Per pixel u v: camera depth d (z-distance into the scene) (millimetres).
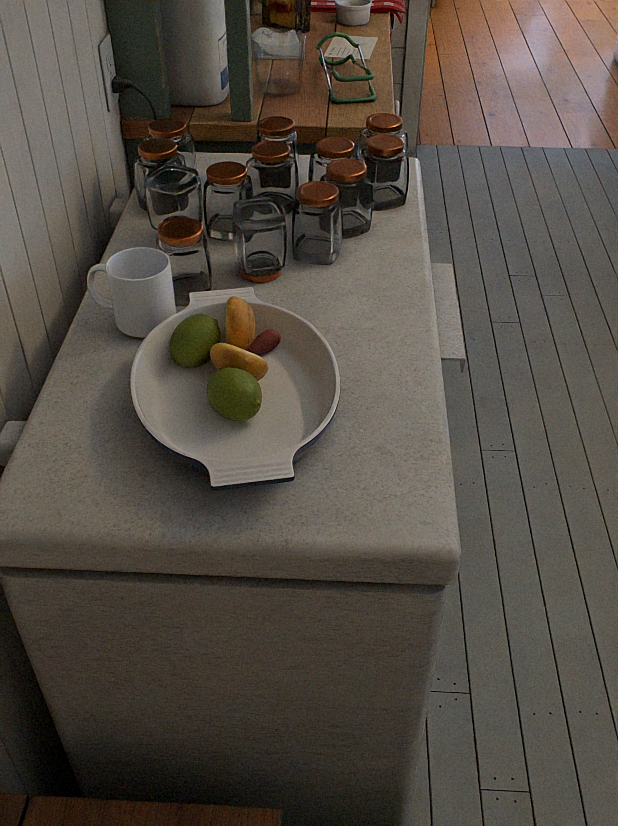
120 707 1072
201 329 1028
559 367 2456
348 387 1045
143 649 983
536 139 3670
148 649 983
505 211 3173
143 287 1062
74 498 903
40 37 1180
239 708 1059
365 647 957
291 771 1160
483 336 2570
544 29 4819
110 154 1542
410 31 3244
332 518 882
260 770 1163
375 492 910
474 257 2921
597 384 2398
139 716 1084
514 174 3410
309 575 878
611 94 4067
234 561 869
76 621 953
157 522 877
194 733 1105
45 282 1234
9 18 1073
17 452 957
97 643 980
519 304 2702
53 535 867
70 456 951
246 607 920
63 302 1315
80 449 960
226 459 877
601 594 1847
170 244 1122
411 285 1220
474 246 2977
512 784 1530
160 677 1021
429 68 4334
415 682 1001
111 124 1542
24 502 898
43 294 1227
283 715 1064
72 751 1157
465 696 1661
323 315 1163
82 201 1391
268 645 965
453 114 3877
